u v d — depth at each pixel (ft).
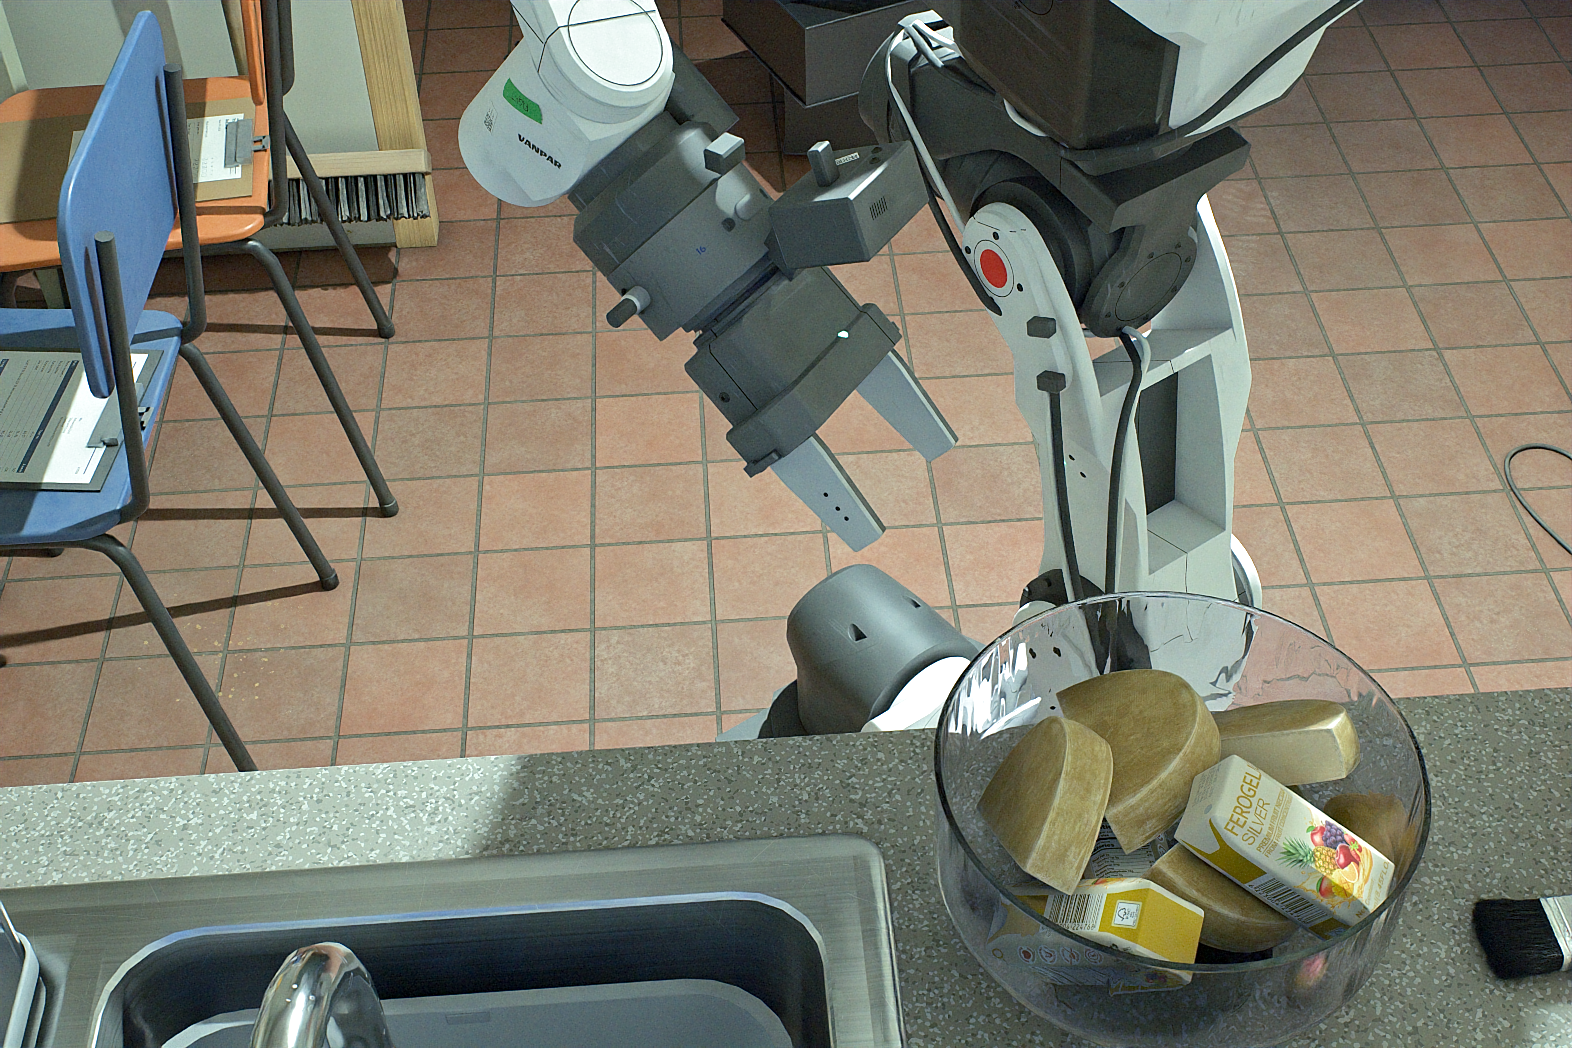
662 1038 3.655
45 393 6.989
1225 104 4.079
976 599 8.296
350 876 3.654
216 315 9.791
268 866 3.690
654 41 3.074
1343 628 8.144
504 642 8.159
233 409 7.652
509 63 3.129
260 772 3.854
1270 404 9.178
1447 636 8.102
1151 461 5.123
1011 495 8.756
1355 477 8.807
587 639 8.164
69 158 8.077
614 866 3.665
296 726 7.846
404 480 8.889
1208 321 4.972
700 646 8.126
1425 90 11.124
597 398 9.283
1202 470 5.109
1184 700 3.352
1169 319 5.095
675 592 8.353
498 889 3.635
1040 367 4.753
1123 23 3.894
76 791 3.826
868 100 5.051
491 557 8.522
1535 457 8.885
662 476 8.882
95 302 5.988
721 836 3.724
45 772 7.695
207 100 8.409
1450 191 10.403
